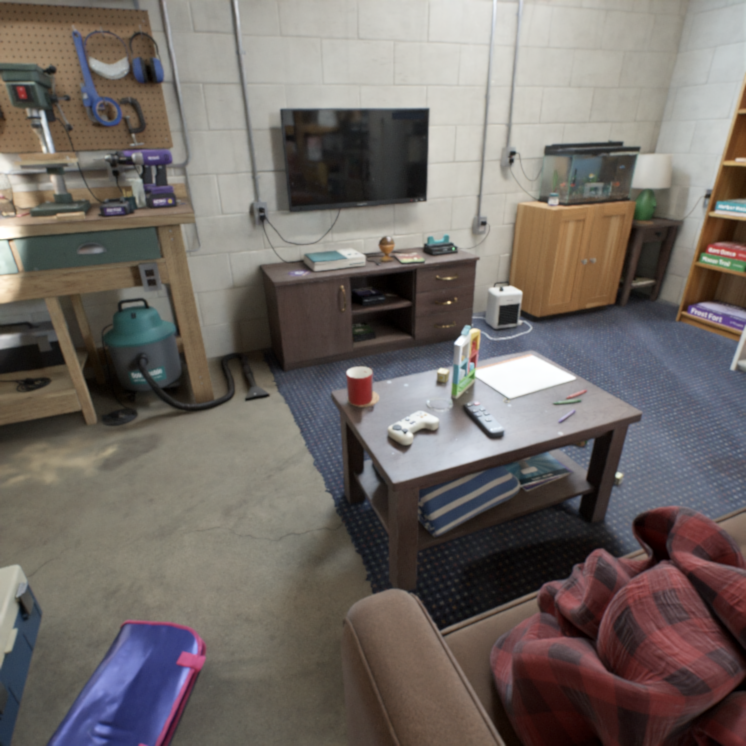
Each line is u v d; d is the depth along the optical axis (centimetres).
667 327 307.8
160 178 203.0
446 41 258.9
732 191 285.6
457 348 141.2
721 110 297.2
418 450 124.7
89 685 100.3
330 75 244.9
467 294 283.6
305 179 251.8
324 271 252.6
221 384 251.8
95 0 200.7
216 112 233.1
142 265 193.1
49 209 189.5
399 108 254.8
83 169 220.8
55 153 195.7
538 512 161.4
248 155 246.0
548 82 290.3
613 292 330.4
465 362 148.6
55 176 202.8
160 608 132.1
